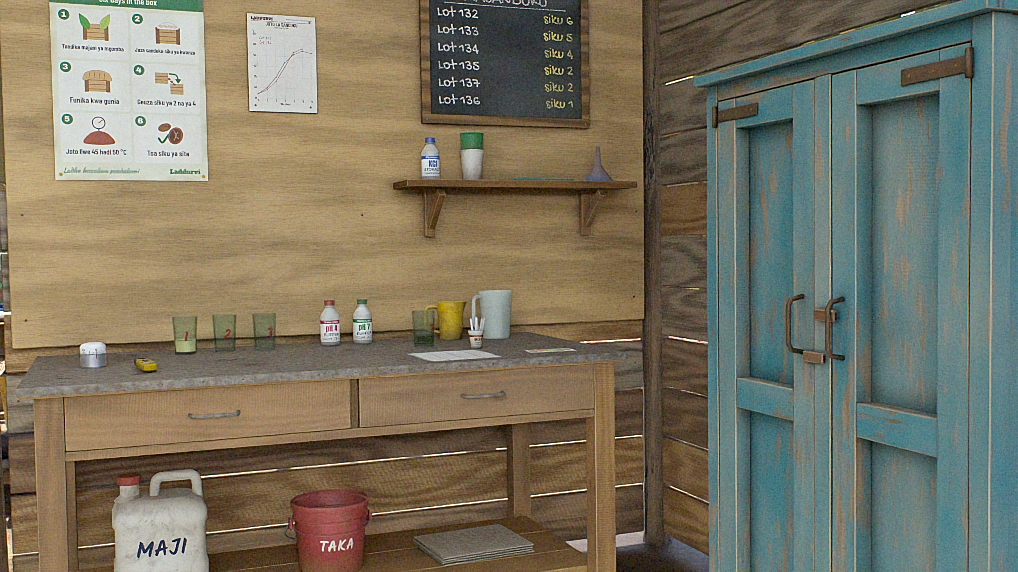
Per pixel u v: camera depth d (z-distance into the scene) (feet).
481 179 10.602
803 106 6.989
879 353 6.568
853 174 6.544
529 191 11.202
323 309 10.413
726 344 7.948
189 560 8.585
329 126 10.367
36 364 8.701
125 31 9.613
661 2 11.549
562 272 11.386
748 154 7.812
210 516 10.131
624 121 11.597
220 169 9.989
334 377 8.045
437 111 10.745
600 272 11.560
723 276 7.957
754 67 7.337
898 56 6.144
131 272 9.723
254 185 10.115
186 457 10.028
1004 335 5.590
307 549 9.004
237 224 10.068
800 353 7.052
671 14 11.353
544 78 11.181
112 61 9.581
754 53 9.930
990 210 5.529
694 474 11.190
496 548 9.484
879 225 6.533
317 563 8.979
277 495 10.368
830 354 6.632
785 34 9.472
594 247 11.520
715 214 8.030
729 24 10.313
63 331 9.522
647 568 11.078
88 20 9.491
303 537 9.011
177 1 9.773
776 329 7.577
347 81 10.417
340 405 8.127
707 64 10.707
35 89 9.360
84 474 9.690
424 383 8.377
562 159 11.332
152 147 9.739
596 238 11.525
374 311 10.611
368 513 9.353
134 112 9.669
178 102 9.811
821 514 6.936
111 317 9.672
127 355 9.315
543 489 11.460
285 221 10.240
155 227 9.787
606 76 11.491
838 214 6.691
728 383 7.939
